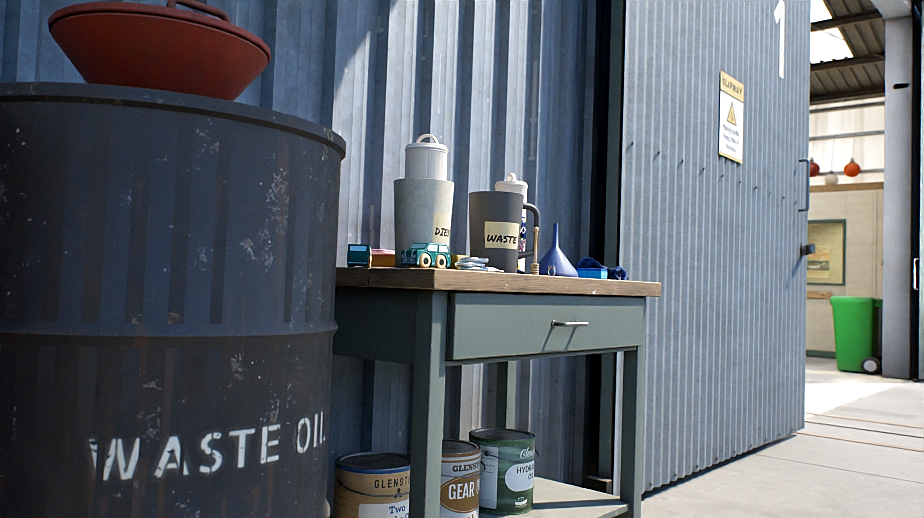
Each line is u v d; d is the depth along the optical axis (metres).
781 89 4.218
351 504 1.555
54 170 0.873
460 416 2.366
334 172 1.130
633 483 2.036
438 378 1.430
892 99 8.257
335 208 1.146
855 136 13.824
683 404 3.215
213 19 1.050
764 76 4.032
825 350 10.670
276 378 0.990
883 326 8.185
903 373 8.034
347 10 2.050
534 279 1.623
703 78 3.394
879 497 3.148
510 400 2.347
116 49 1.036
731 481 3.328
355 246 1.597
